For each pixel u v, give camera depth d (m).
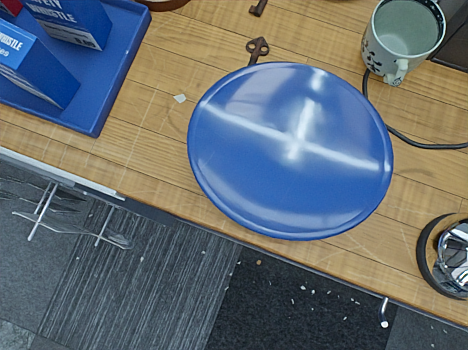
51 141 0.448
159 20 0.470
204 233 1.341
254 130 0.438
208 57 0.460
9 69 0.368
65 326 1.304
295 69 0.435
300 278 1.305
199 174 0.418
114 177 0.439
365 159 0.423
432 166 0.429
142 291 1.315
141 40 0.462
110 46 0.463
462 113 0.438
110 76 0.457
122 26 0.467
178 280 1.317
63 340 1.296
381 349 1.258
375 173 0.415
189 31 0.466
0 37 0.360
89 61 0.461
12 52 0.357
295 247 0.419
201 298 1.305
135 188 0.436
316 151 0.432
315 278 1.303
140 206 0.813
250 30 0.464
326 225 0.406
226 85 0.435
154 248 1.338
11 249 1.354
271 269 1.313
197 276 1.317
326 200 0.422
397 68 0.400
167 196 0.433
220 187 0.420
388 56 0.385
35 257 1.347
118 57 0.460
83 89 0.455
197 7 0.471
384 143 0.417
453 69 0.447
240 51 0.460
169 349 1.280
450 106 0.440
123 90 0.456
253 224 0.407
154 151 0.442
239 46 0.461
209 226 0.427
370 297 1.287
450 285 0.376
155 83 0.456
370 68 0.425
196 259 1.327
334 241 0.418
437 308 0.403
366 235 0.418
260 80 0.439
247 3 0.470
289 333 1.276
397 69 0.402
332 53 0.455
